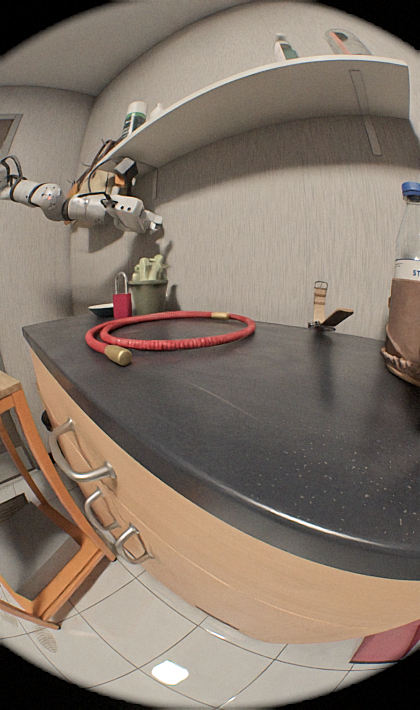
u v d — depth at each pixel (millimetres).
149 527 180
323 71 98
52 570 317
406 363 129
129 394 130
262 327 337
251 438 93
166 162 444
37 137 513
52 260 875
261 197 346
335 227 288
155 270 420
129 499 183
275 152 297
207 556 121
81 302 932
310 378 153
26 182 321
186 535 127
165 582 366
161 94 380
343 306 316
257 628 156
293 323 377
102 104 575
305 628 82
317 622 70
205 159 385
